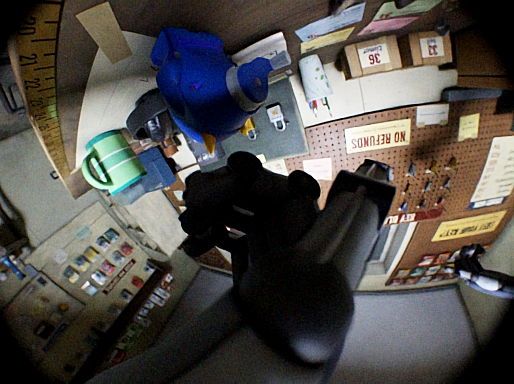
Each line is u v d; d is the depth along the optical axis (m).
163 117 0.165
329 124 0.475
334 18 0.113
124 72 0.094
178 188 1.063
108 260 1.085
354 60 0.233
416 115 0.320
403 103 0.334
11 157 0.407
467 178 0.299
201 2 0.061
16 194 0.448
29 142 0.538
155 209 1.110
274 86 0.424
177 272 1.805
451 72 0.191
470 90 0.163
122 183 0.209
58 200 0.773
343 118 0.457
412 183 0.442
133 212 0.940
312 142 0.538
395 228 0.720
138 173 0.233
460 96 0.194
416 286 0.777
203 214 0.060
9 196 0.394
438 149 0.329
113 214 1.239
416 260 0.626
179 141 0.810
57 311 0.508
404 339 0.552
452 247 0.463
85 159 0.155
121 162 0.206
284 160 0.628
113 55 0.067
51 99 0.055
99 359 0.548
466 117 0.218
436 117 0.284
